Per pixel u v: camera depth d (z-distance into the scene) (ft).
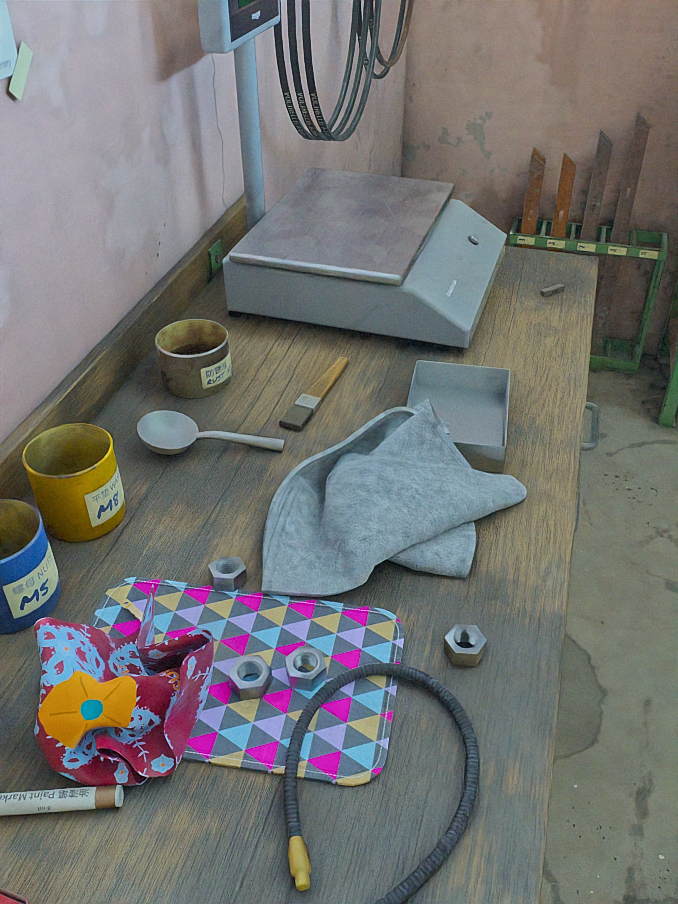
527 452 3.003
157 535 2.673
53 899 1.802
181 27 3.459
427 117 7.944
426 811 1.956
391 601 2.457
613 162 7.739
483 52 7.475
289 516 2.634
